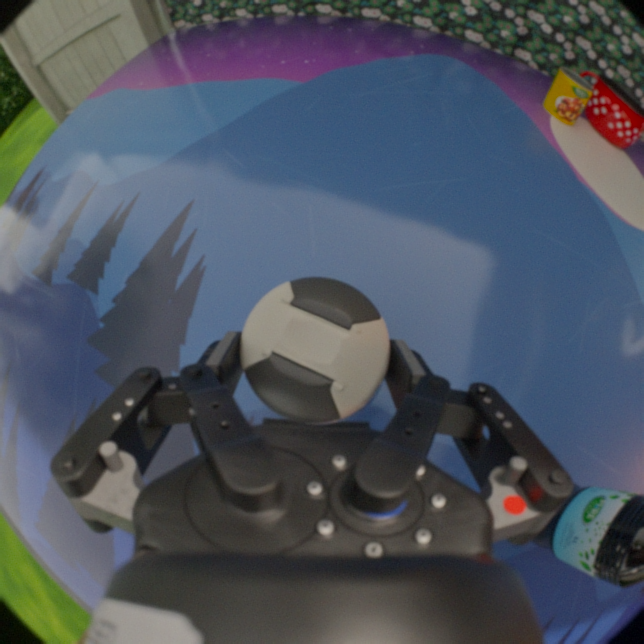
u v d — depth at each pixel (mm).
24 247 340
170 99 415
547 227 293
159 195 333
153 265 301
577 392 235
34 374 269
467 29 440
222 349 121
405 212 303
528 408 236
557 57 369
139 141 379
